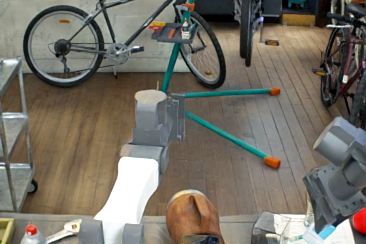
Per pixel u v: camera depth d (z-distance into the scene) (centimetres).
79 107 408.8
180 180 326.8
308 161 348.2
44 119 390.7
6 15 441.8
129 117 396.2
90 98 422.8
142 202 87.7
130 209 81.7
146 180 89.7
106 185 319.8
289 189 320.3
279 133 380.2
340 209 97.4
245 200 310.1
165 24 345.3
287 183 325.8
